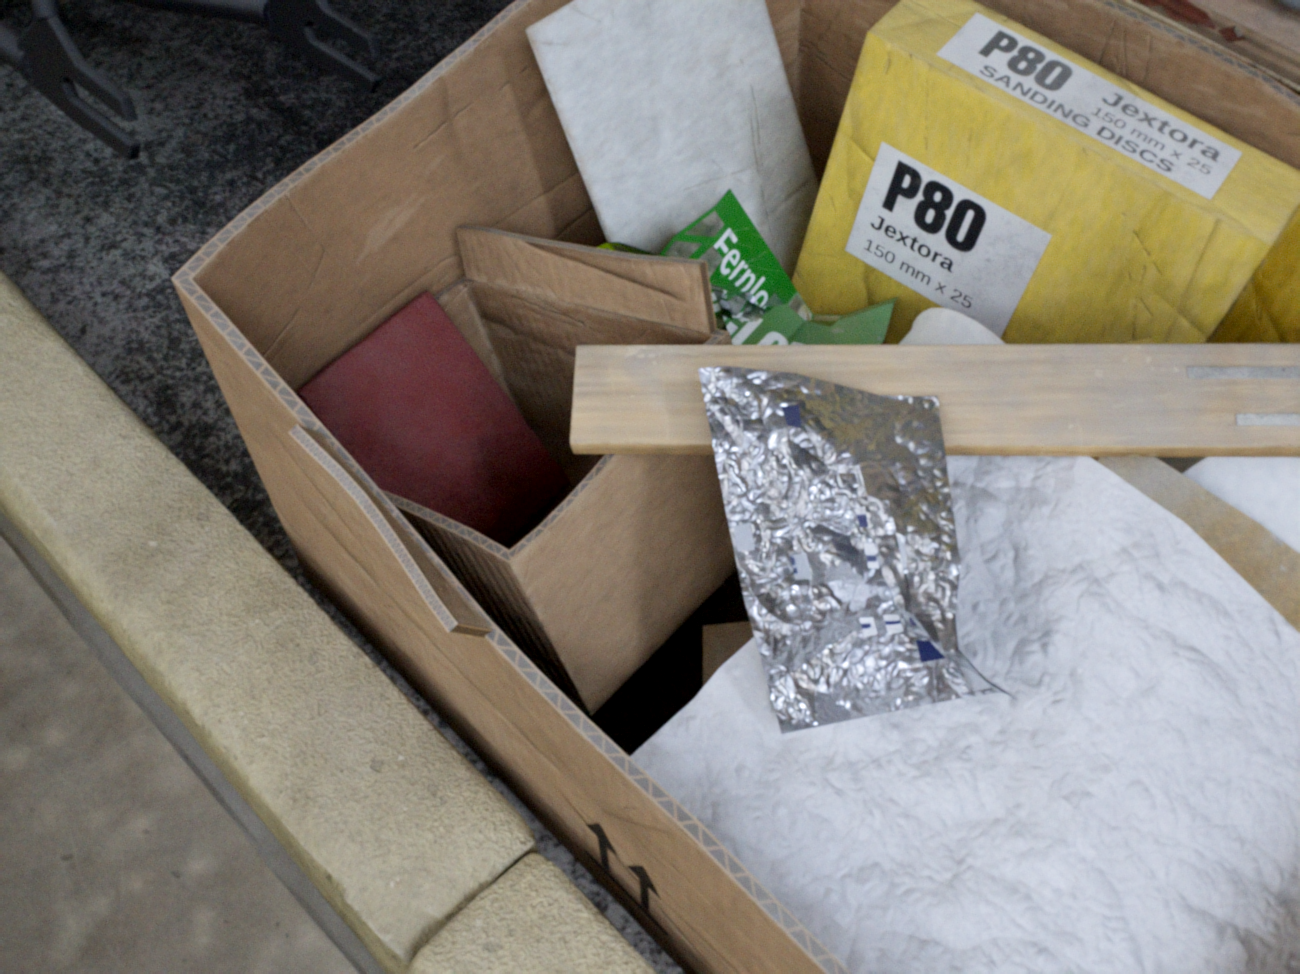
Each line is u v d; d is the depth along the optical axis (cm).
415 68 84.1
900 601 41.3
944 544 40.9
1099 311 54.1
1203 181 49.5
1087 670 42.4
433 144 56.8
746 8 60.8
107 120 60.9
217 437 67.0
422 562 43.6
